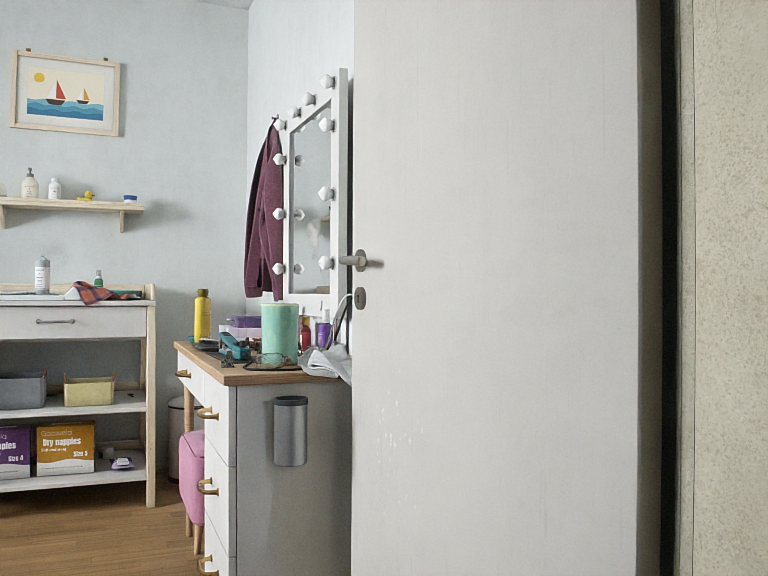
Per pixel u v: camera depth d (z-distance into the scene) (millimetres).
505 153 1029
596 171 849
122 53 3455
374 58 1482
